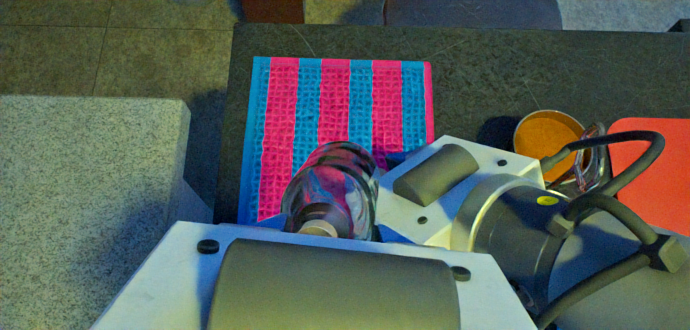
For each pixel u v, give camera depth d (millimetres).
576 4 1468
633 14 1457
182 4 1452
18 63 1389
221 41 1417
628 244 221
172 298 115
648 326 201
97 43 1413
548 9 912
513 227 264
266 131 519
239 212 489
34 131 833
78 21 1437
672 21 1450
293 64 546
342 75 541
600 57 554
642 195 497
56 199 794
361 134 518
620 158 510
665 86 542
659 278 204
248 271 103
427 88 537
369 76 541
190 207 1019
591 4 1468
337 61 547
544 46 559
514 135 457
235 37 560
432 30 565
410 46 558
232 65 548
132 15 1445
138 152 822
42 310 737
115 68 1386
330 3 1464
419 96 533
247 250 108
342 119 524
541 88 541
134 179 806
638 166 252
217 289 100
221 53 1404
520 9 913
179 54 1402
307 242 150
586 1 1472
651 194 497
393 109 528
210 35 1424
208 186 1272
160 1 1462
